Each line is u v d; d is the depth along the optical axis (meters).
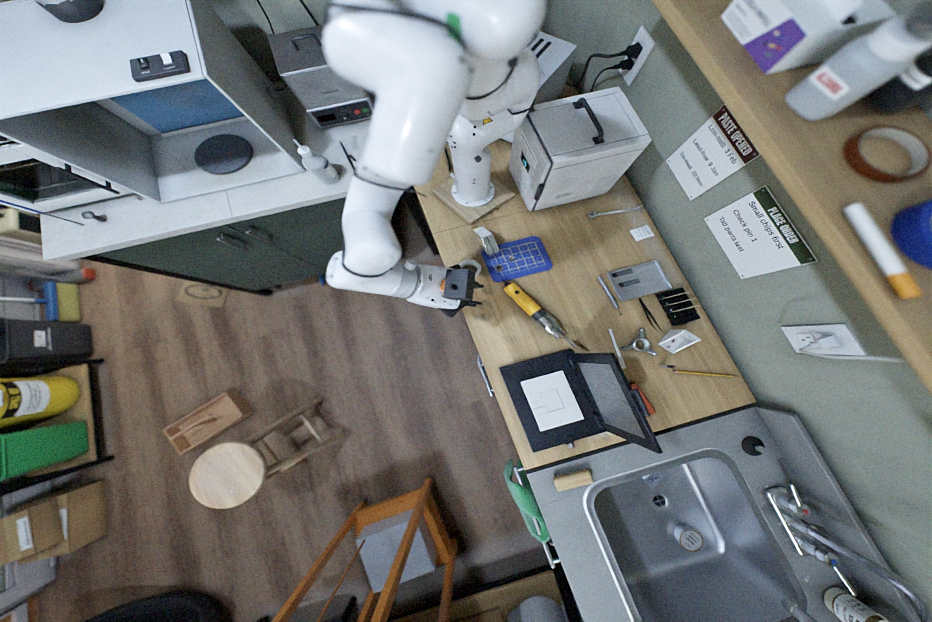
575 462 0.727
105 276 1.758
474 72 0.418
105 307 1.715
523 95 0.513
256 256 1.201
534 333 0.799
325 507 1.487
